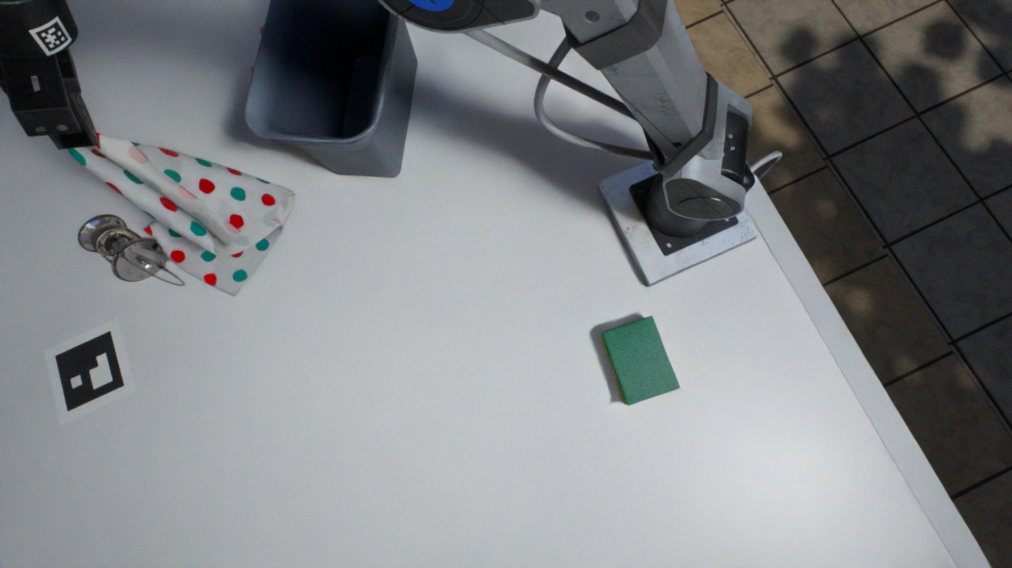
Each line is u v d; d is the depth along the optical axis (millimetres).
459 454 520
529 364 535
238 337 563
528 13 231
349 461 526
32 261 601
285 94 501
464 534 503
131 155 410
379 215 584
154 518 526
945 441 1287
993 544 1230
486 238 569
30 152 635
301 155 608
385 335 552
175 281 583
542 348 538
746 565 480
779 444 501
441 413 530
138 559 518
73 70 326
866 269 1396
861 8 1573
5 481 545
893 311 1366
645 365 504
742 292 536
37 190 622
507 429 522
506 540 499
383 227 581
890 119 1487
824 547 479
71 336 577
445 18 243
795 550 480
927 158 1453
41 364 572
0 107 653
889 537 477
